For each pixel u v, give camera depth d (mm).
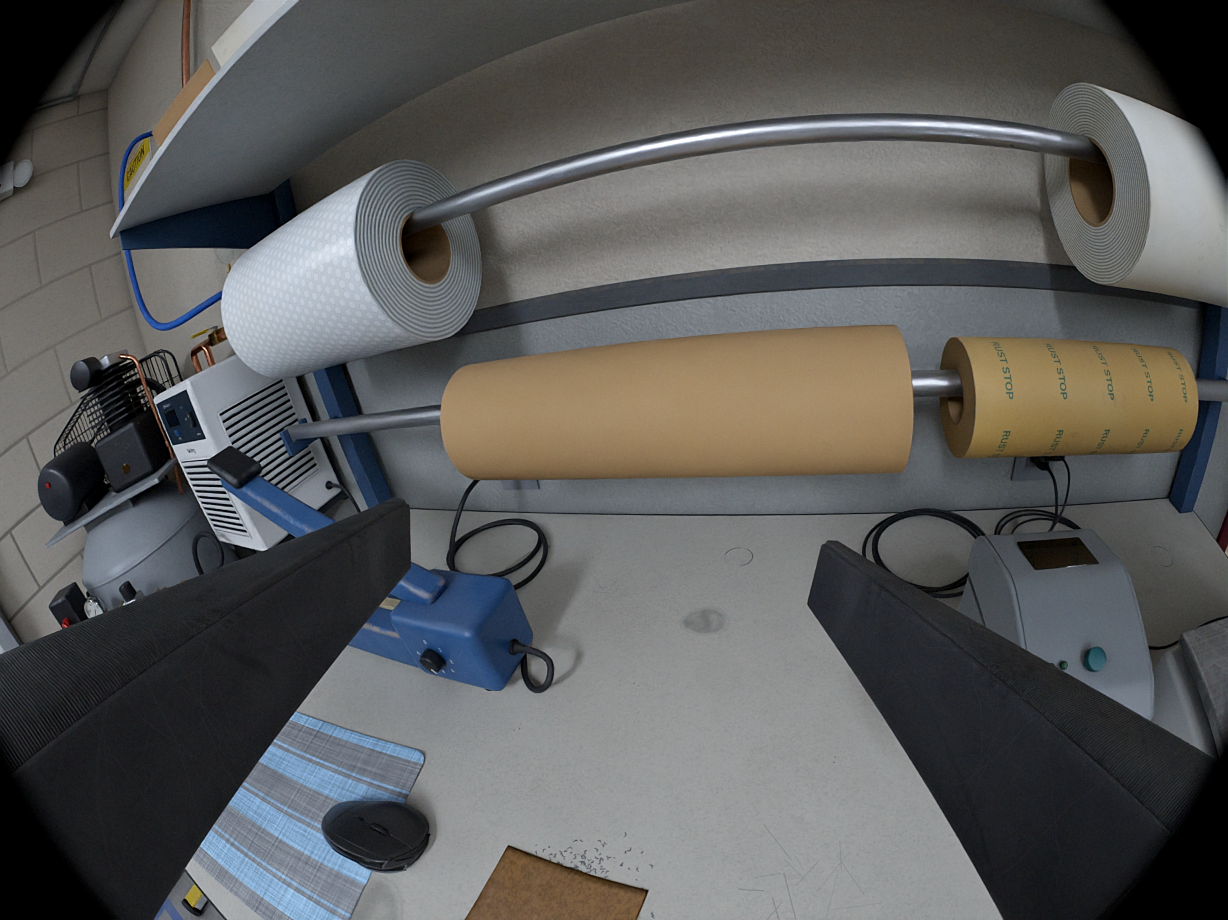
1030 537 308
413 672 521
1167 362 239
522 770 388
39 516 698
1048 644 225
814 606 97
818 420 371
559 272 596
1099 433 285
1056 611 237
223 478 504
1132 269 205
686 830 310
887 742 329
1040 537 303
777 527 636
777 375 381
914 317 480
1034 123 303
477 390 492
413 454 840
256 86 265
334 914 242
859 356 359
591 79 456
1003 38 261
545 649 526
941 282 445
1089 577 238
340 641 67
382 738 434
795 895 237
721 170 474
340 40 260
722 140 334
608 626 542
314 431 668
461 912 260
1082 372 283
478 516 829
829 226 467
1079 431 294
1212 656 133
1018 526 491
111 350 950
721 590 556
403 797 364
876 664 69
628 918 248
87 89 513
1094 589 230
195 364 803
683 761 370
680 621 526
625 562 641
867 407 354
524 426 467
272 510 502
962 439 366
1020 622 246
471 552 733
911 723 55
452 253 517
